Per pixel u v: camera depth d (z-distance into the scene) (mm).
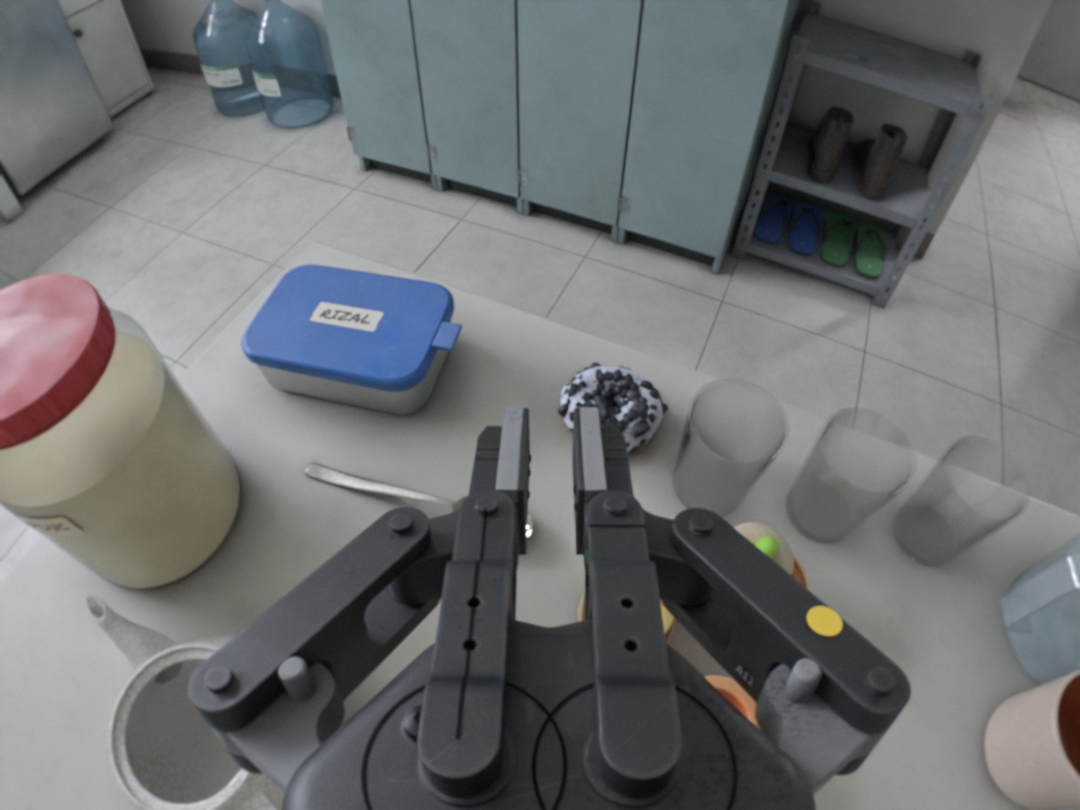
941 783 335
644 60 1297
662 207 1573
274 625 108
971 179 2067
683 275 1679
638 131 1439
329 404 518
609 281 1659
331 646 112
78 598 406
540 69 1423
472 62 1484
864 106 1513
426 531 130
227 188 1937
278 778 90
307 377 491
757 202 1566
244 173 1989
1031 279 1728
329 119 2199
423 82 1591
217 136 2152
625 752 81
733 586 116
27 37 1696
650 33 1244
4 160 1795
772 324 1572
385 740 91
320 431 502
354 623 116
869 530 450
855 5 1334
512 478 146
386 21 1487
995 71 1274
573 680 101
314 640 107
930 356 1515
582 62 1364
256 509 457
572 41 1334
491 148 1668
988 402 1424
